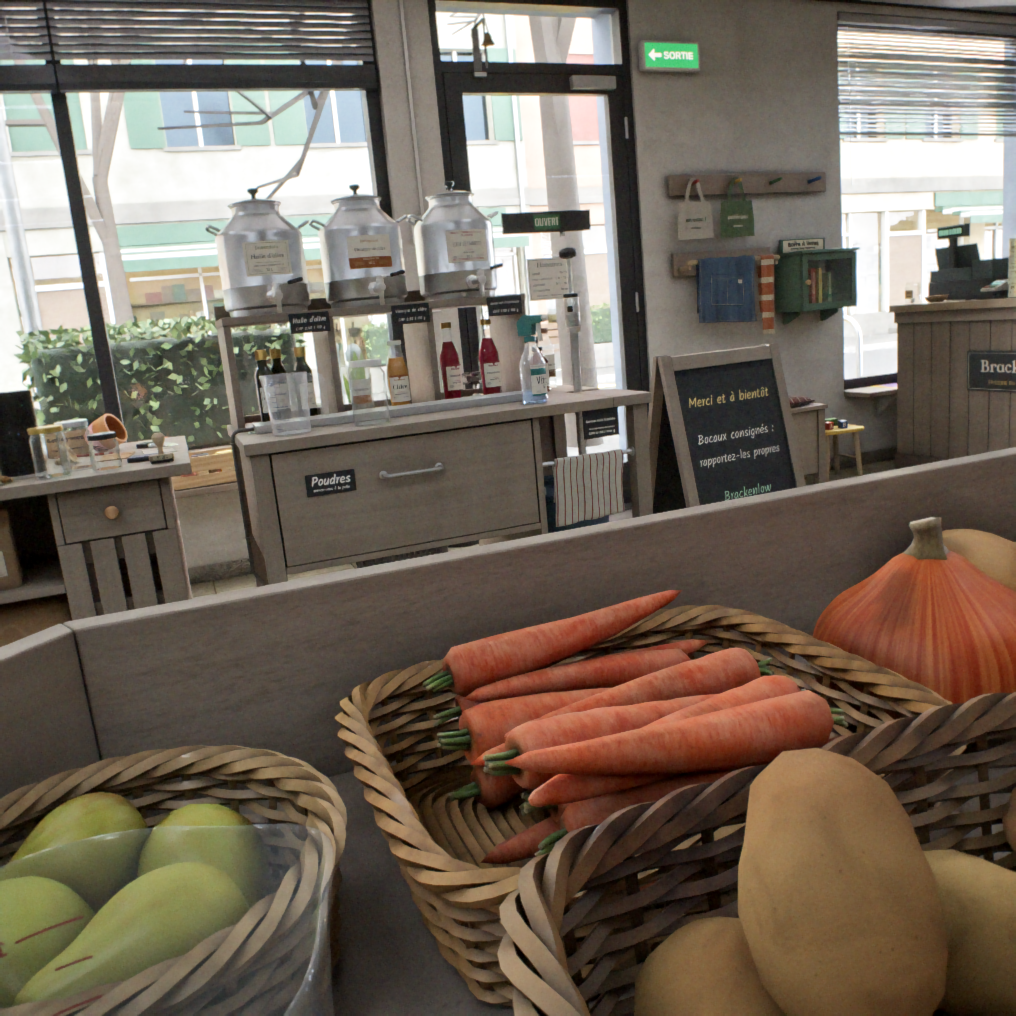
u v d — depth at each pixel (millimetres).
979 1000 242
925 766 343
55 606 2059
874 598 544
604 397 2419
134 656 508
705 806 296
